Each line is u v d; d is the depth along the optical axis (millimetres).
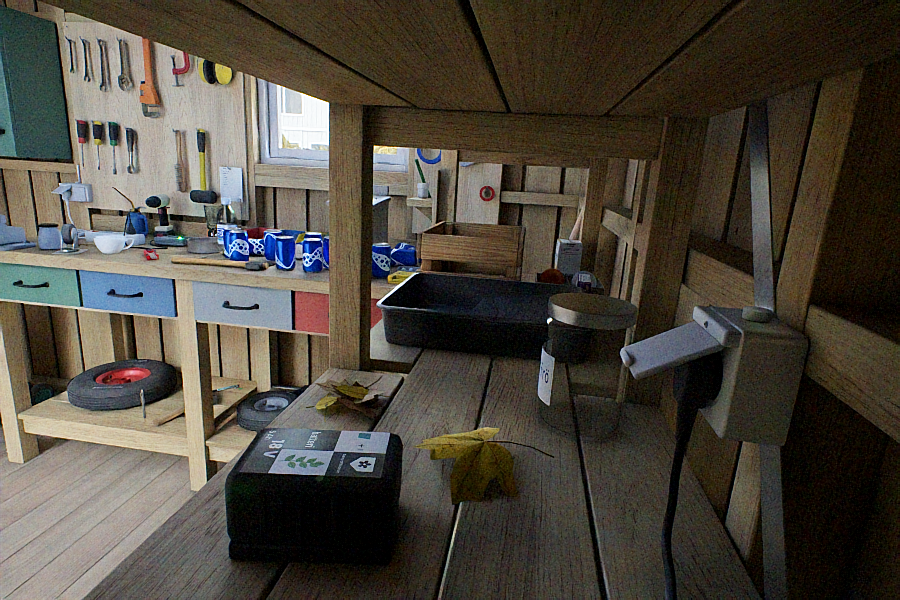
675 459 391
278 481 335
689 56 284
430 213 1407
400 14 237
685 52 277
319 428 528
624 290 934
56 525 1742
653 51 278
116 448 2210
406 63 347
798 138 499
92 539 1689
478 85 419
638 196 889
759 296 394
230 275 1677
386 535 345
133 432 1950
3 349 1949
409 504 417
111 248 1846
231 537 344
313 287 1639
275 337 2375
